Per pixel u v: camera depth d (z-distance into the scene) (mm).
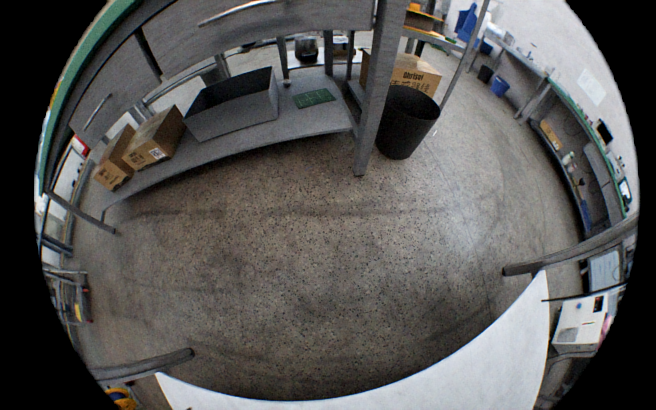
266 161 762
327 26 208
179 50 141
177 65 165
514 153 902
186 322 416
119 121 621
